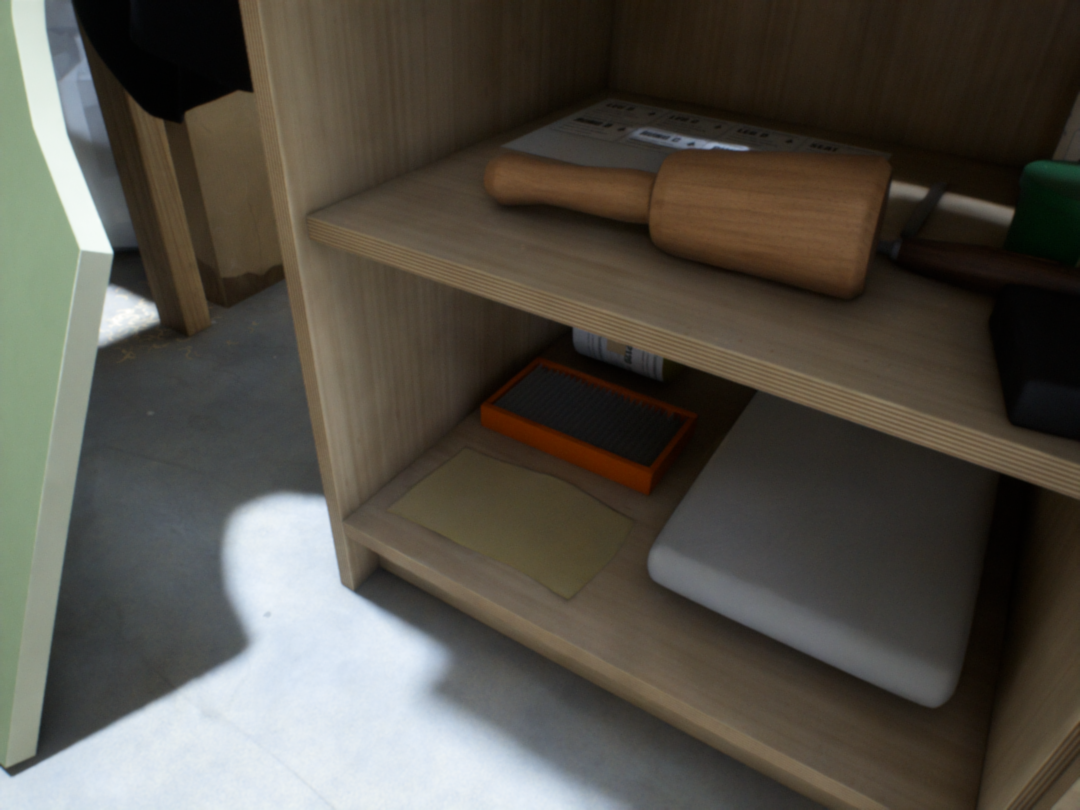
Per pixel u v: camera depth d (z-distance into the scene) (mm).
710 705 563
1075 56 622
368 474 716
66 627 714
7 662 577
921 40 677
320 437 652
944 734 547
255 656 698
